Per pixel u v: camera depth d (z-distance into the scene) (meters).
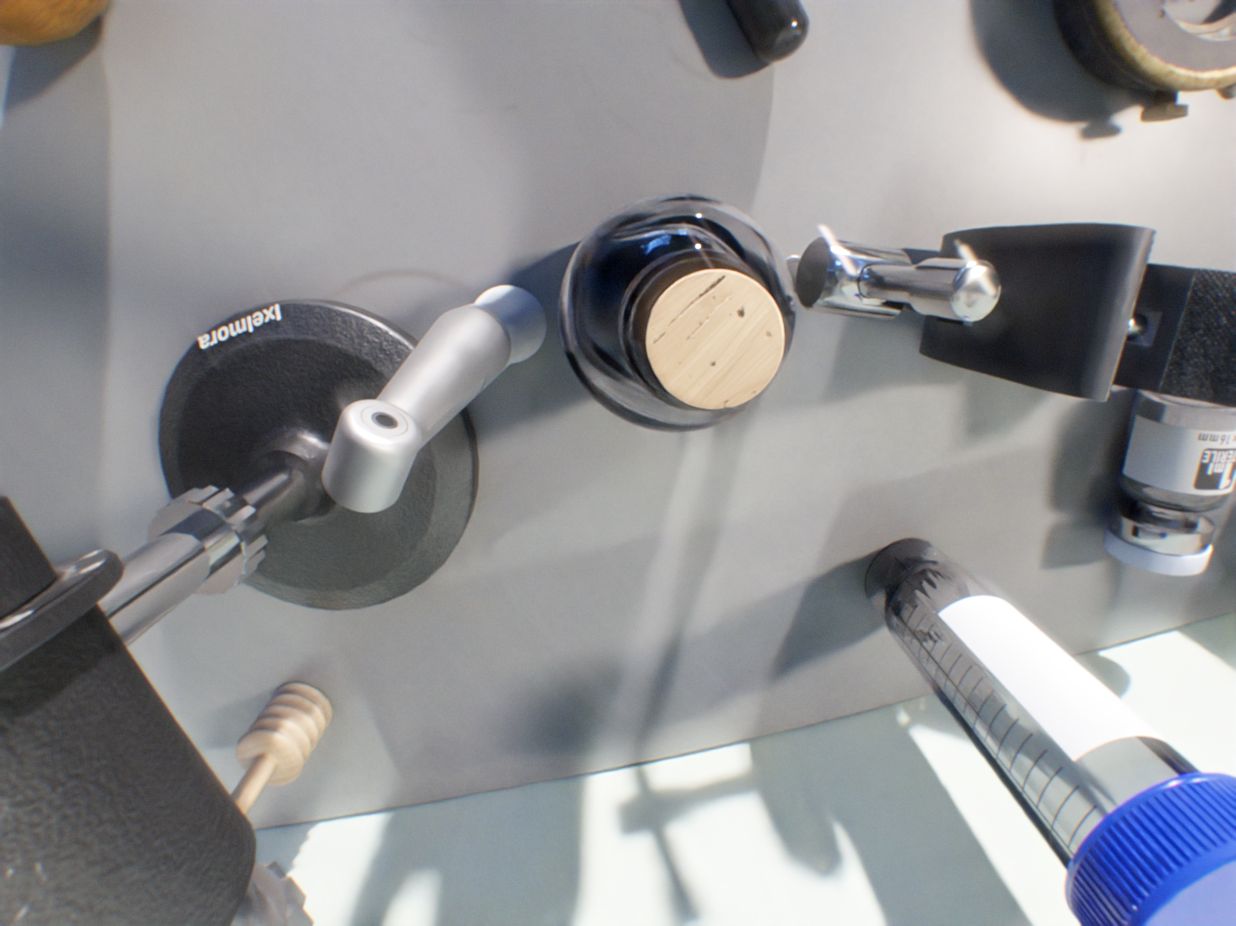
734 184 0.156
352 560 0.167
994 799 0.164
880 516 0.185
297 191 0.152
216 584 0.117
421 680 0.195
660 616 0.192
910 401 0.175
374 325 0.155
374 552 0.167
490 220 0.156
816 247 0.122
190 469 0.159
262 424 0.154
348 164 0.151
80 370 0.162
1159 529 0.165
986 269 0.091
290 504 0.141
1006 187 0.158
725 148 0.154
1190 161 0.158
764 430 0.176
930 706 0.203
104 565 0.068
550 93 0.148
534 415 0.172
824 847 0.164
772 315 0.067
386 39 0.143
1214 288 0.129
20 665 0.056
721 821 0.180
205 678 0.193
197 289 0.158
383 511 0.163
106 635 0.070
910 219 0.160
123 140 0.146
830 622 0.195
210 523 0.113
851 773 0.186
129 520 0.176
